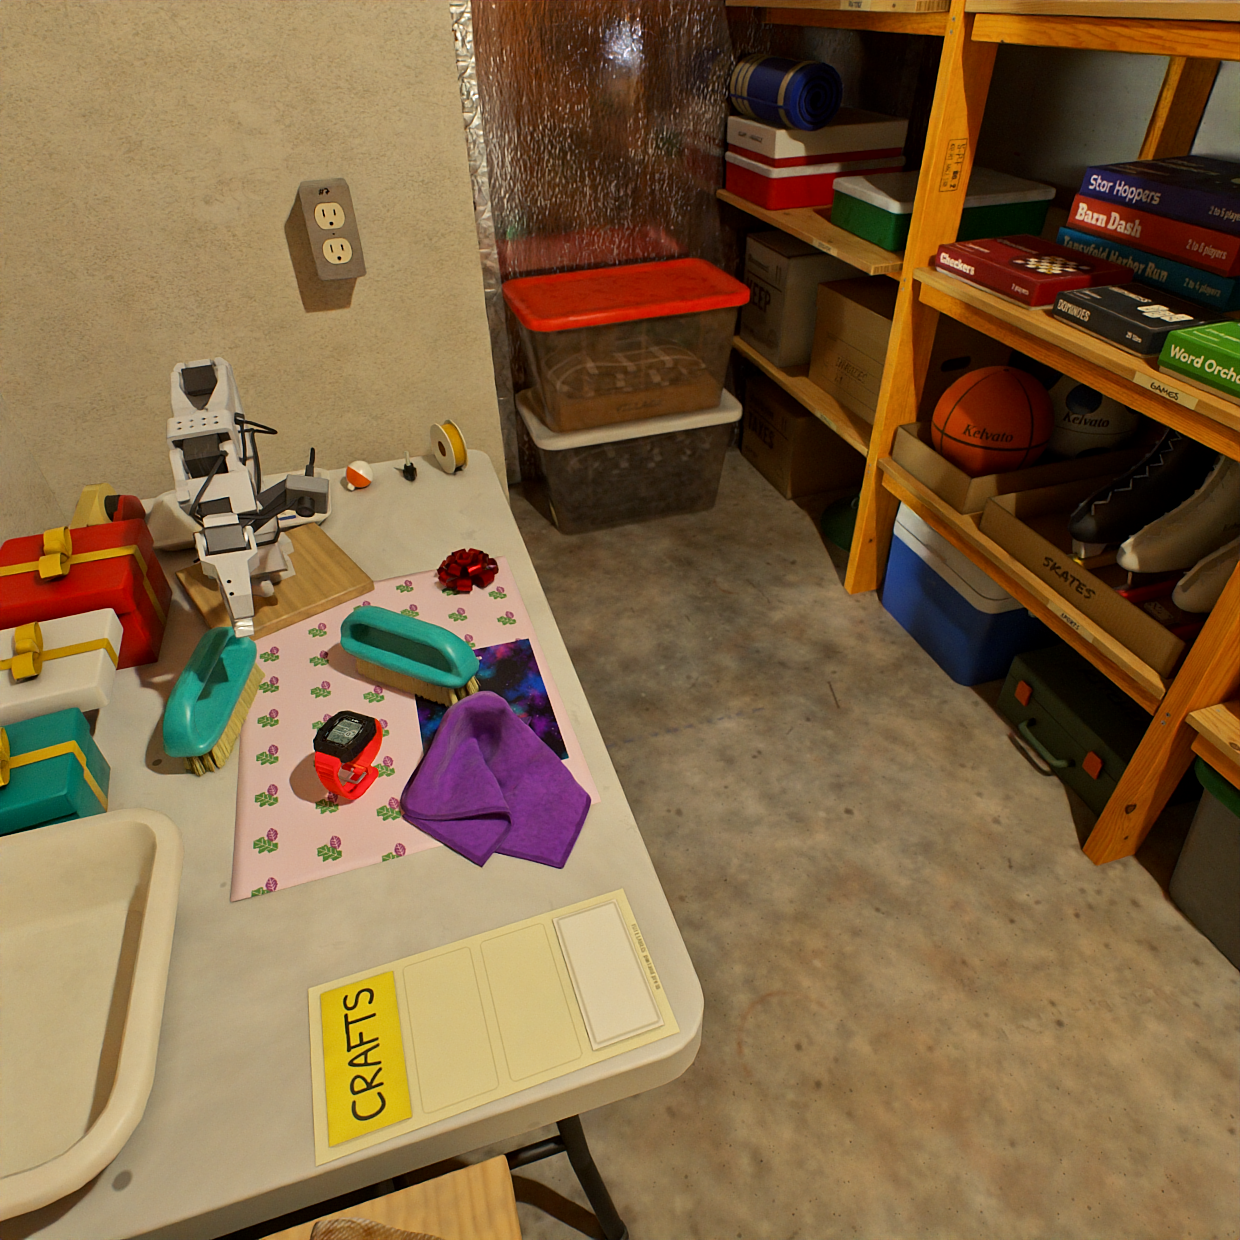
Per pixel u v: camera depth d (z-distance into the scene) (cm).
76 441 107.9
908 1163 111.6
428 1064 52.8
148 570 88.4
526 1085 51.6
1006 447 163.1
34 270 95.6
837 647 196.9
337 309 107.7
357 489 113.6
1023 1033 124.7
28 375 101.7
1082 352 127.5
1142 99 172.9
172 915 54.4
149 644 84.0
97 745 76.2
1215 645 115.7
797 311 223.2
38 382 102.5
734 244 237.8
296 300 105.6
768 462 258.5
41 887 59.9
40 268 95.6
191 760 72.3
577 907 61.4
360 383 114.2
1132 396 121.1
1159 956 133.7
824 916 141.0
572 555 231.5
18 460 103.1
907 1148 113.0
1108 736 152.0
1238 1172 109.7
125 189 93.6
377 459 121.5
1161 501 140.0
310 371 111.3
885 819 156.7
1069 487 163.1
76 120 88.7
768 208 204.2
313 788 71.3
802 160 199.0
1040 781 163.0
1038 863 148.1
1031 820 155.6
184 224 97.2
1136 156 176.8
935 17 148.6
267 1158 48.9
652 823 157.5
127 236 96.3
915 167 240.1
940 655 188.9
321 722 77.7
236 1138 49.8
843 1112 116.8
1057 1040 123.7
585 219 221.7
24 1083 52.2
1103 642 135.3
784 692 185.1
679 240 232.5
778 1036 125.3
